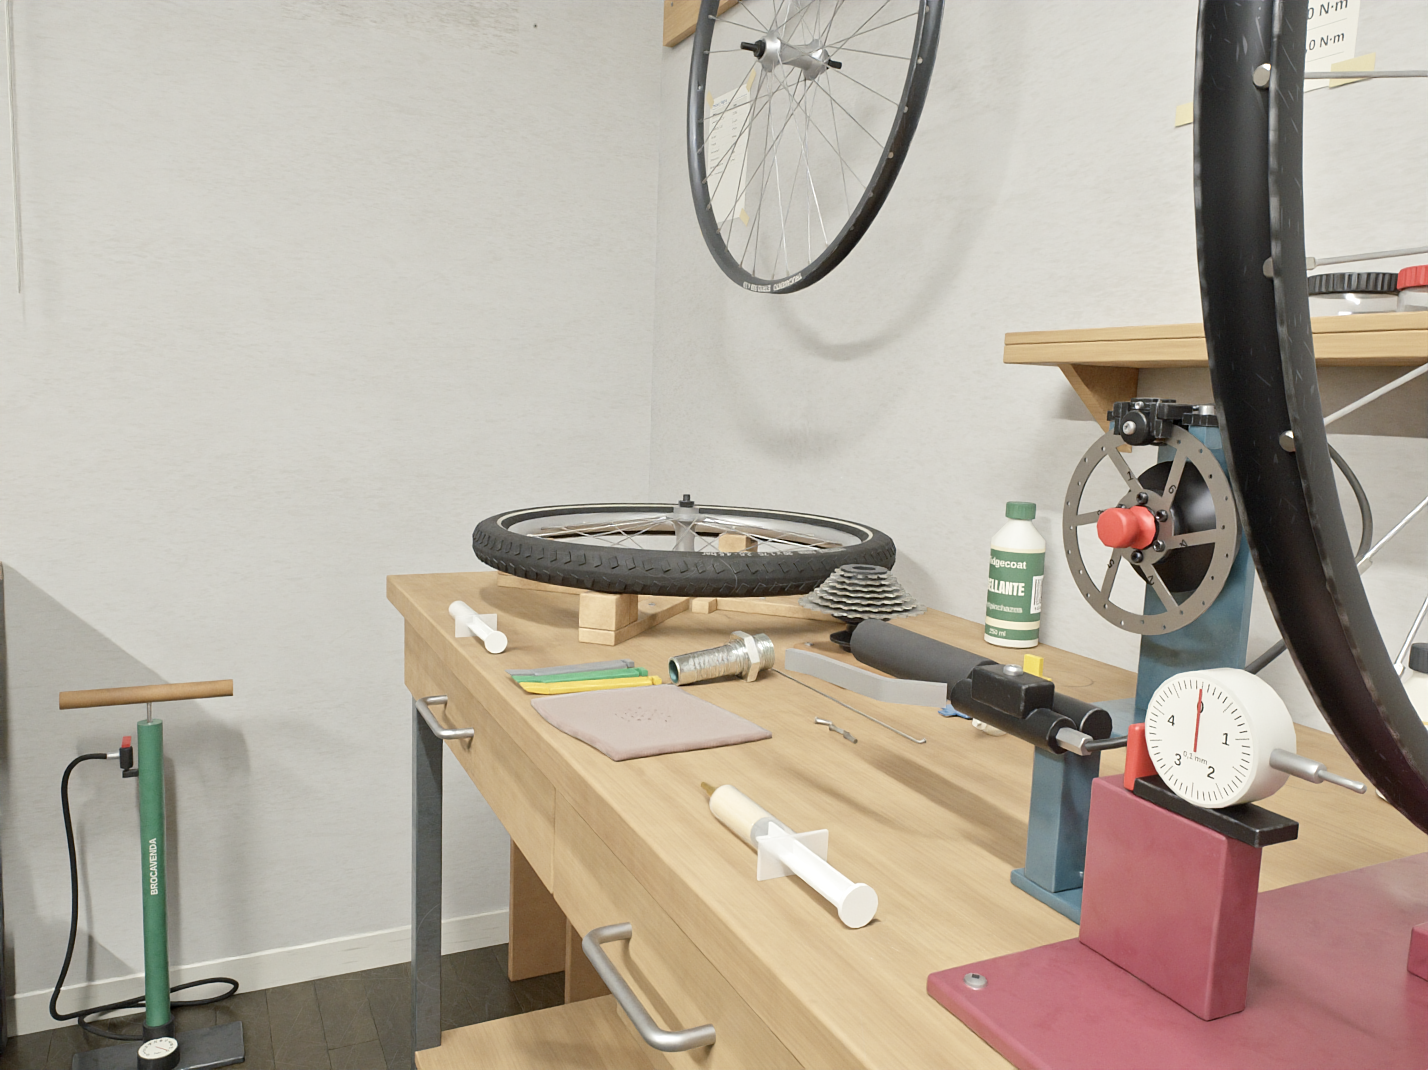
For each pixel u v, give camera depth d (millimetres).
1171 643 851
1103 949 475
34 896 1777
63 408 1704
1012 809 674
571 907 786
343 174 1836
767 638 958
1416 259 801
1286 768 401
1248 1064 402
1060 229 1127
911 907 538
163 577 1798
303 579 1894
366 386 1897
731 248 1806
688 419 1976
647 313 2106
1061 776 533
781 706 879
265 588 1869
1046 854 544
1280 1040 418
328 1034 1822
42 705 1746
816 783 707
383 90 1846
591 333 2062
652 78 2048
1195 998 432
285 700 1908
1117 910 468
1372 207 830
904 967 481
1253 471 301
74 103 1658
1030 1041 411
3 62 1613
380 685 1977
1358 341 730
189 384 1777
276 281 1813
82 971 1823
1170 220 1001
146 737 1665
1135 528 778
